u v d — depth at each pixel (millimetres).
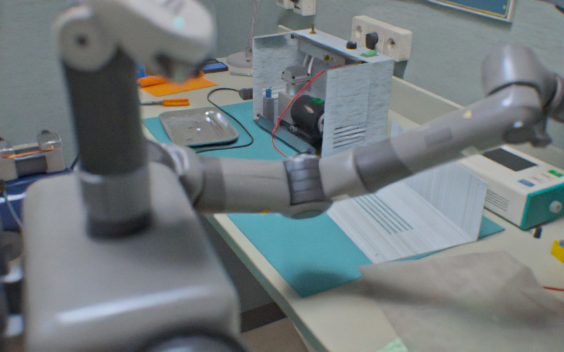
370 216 1293
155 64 457
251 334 2289
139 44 443
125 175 533
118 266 521
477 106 813
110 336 467
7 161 2584
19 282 606
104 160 527
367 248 1185
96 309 473
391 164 884
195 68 489
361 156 914
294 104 1611
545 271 1139
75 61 476
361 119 1493
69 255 534
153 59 452
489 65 829
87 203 545
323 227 1254
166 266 522
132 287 496
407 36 1757
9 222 2622
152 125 1718
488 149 825
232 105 1875
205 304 493
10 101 2725
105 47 470
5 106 2724
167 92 1982
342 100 1434
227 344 498
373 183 913
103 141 524
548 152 1399
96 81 499
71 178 663
